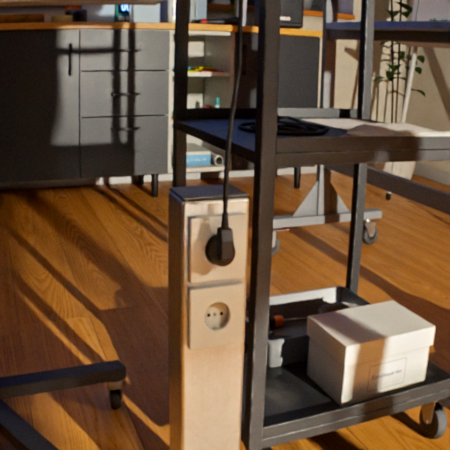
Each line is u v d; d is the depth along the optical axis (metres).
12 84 2.691
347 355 1.047
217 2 3.631
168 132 3.026
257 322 0.922
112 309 1.783
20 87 2.708
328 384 1.113
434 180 3.799
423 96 3.849
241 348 0.892
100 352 1.522
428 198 1.741
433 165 3.807
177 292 0.855
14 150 2.758
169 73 2.983
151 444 1.161
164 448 1.150
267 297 0.920
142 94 2.935
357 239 1.471
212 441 0.909
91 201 3.021
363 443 1.175
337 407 1.072
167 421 1.242
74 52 2.768
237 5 3.224
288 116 1.298
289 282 2.043
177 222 0.834
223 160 3.263
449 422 1.235
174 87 1.239
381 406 1.064
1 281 1.946
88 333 1.622
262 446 0.980
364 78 1.386
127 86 2.899
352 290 1.498
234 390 0.904
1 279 1.963
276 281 2.049
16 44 2.658
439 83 3.688
